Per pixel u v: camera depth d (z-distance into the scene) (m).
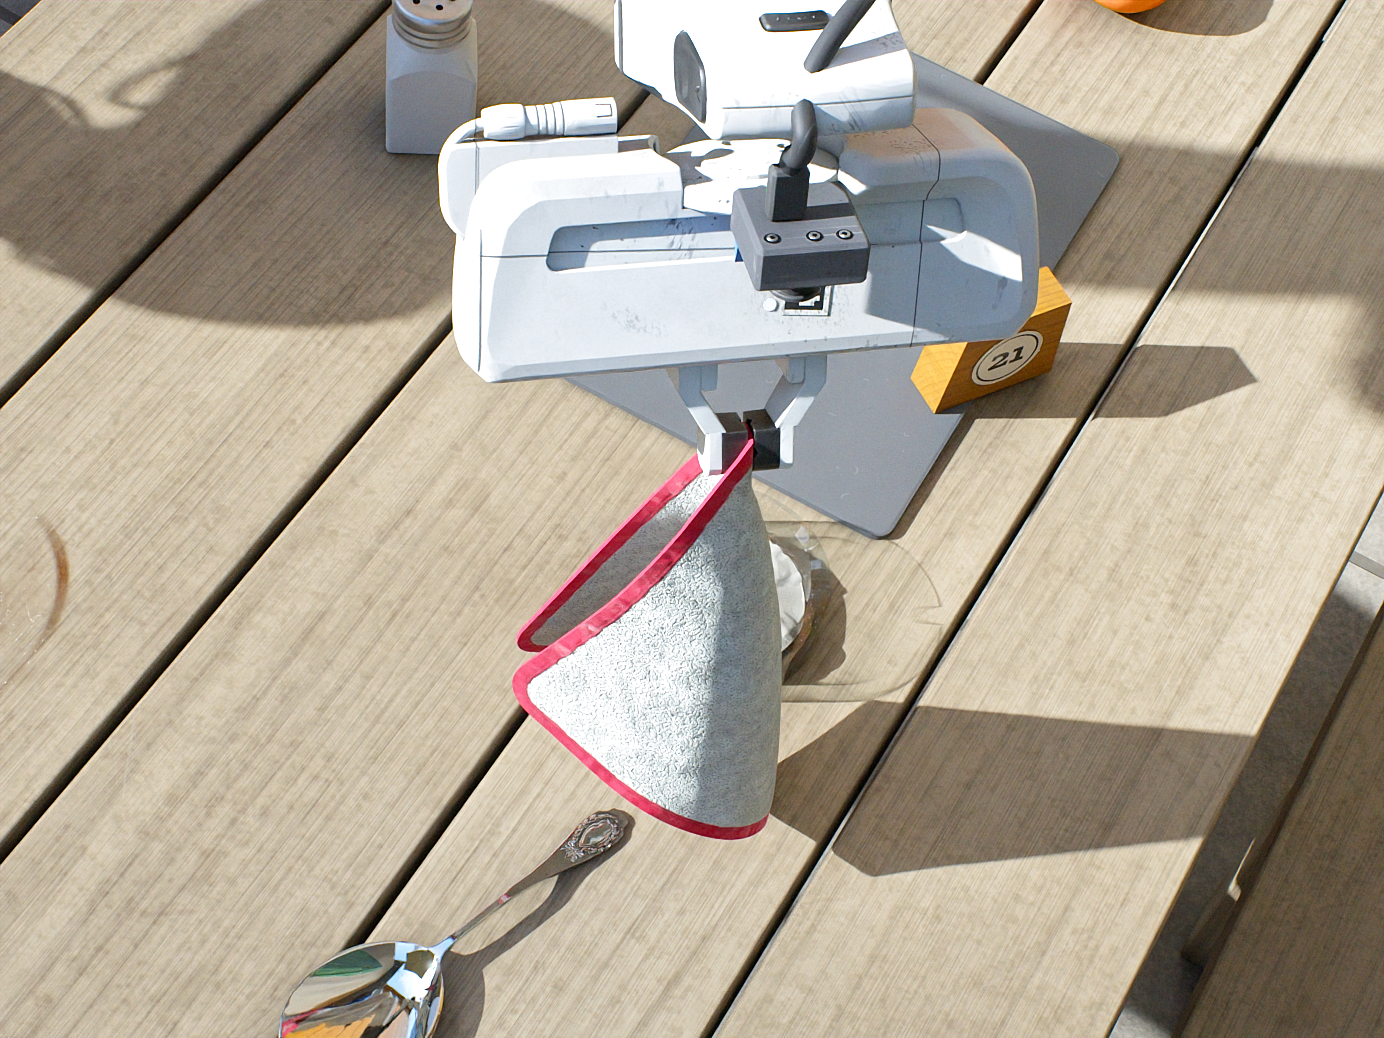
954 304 0.826
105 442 1.138
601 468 1.165
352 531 1.128
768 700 0.971
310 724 1.071
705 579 0.891
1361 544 2.125
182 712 1.067
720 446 0.841
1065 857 1.082
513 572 1.127
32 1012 0.986
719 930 1.042
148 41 1.276
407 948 1.011
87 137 1.235
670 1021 1.017
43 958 0.999
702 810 1.003
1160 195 1.306
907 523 1.170
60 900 1.013
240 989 1.002
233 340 1.179
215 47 1.279
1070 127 1.325
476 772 1.072
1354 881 1.423
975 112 1.317
